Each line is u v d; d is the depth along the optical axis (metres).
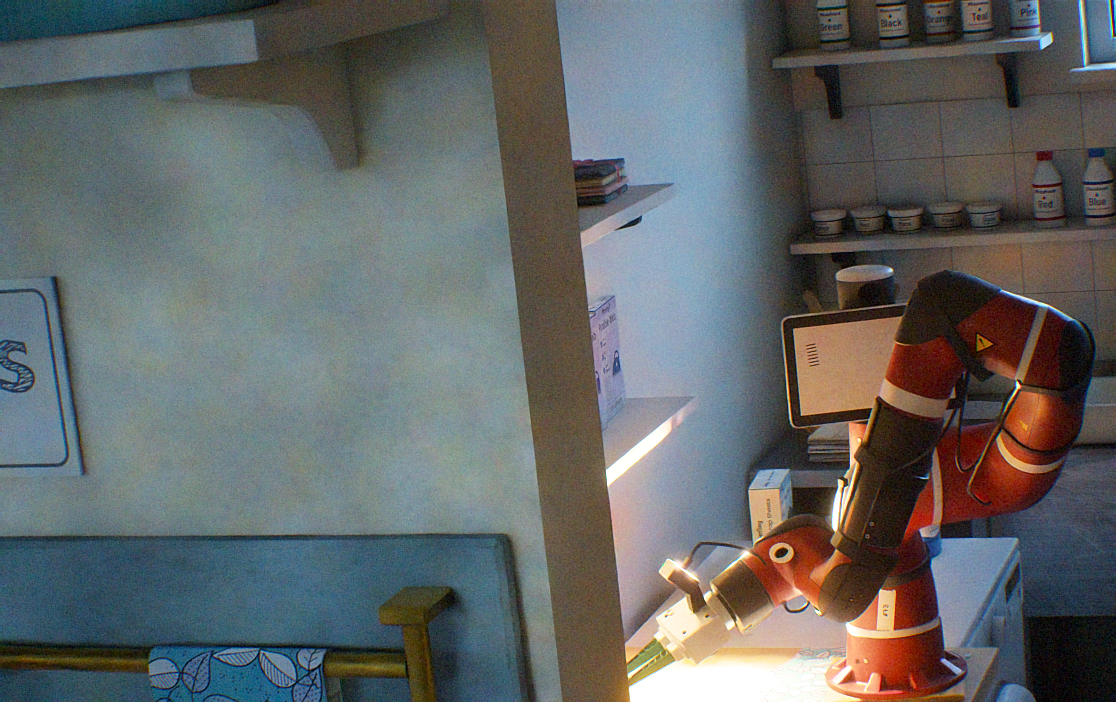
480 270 1.425
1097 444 4.639
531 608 1.461
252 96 1.310
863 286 3.485
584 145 3.925
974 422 4.915
